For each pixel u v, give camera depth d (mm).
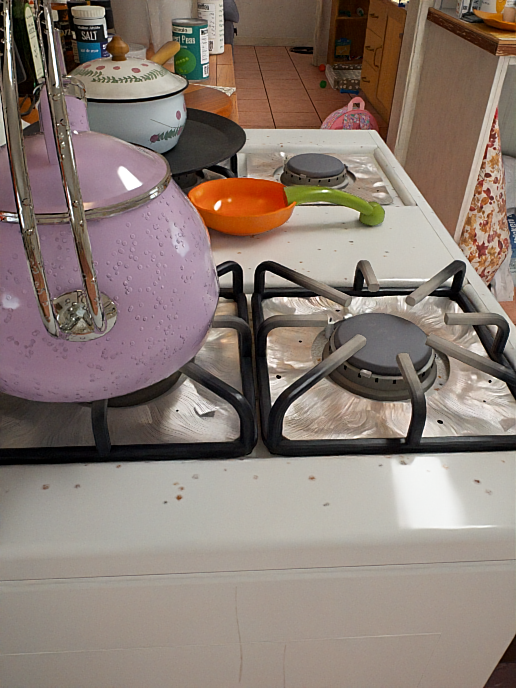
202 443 378
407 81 2340
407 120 2421
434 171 2198
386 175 799
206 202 644
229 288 532
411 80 2324
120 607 350
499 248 1999
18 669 389
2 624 353
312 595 355
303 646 394
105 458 371
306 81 5017
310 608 364
